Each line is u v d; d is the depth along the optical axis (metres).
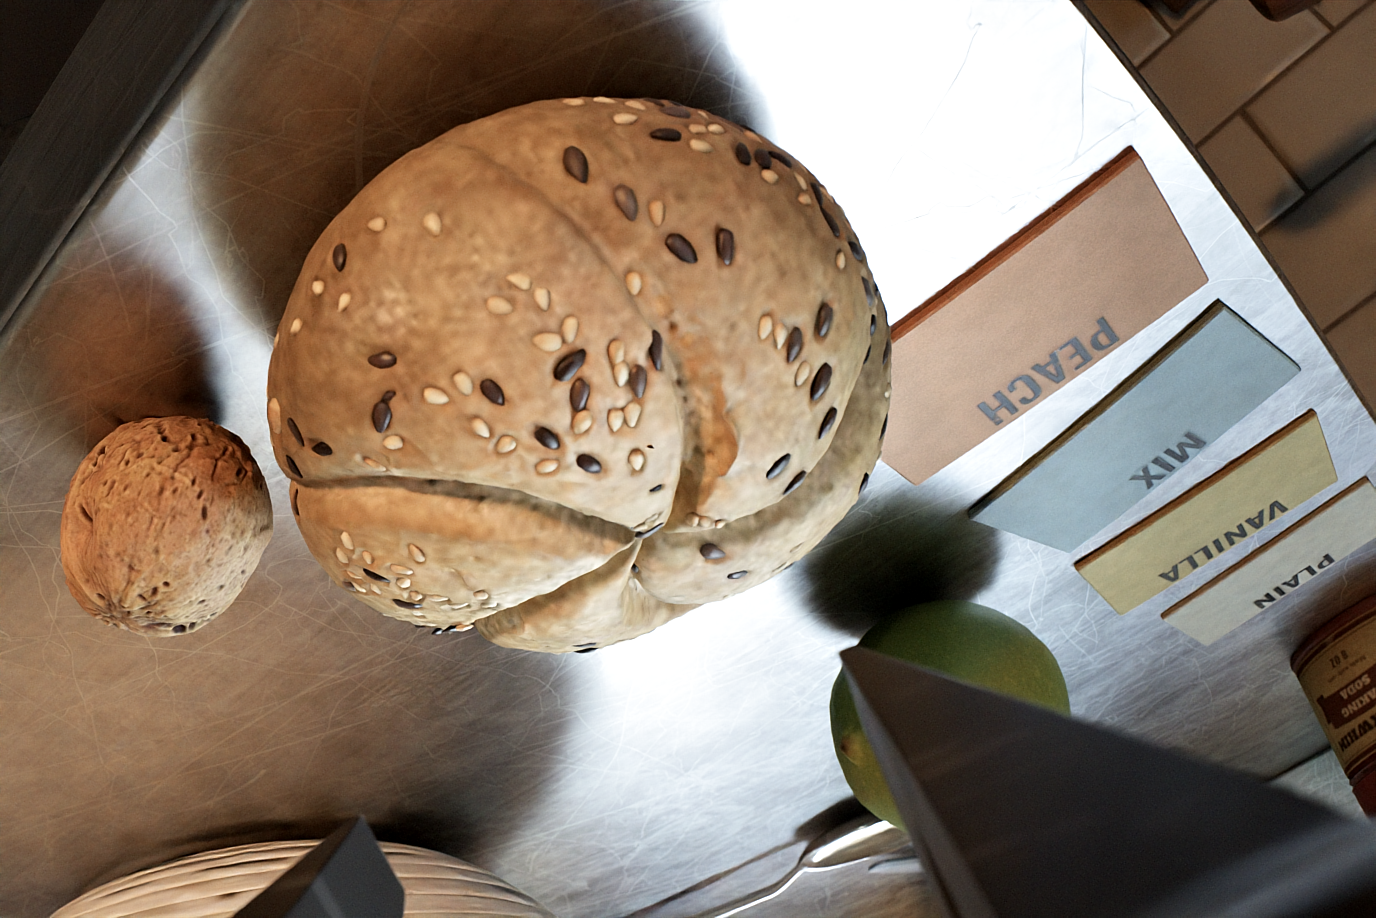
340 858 0.119
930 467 0.260
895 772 0.090
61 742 0.323
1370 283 0.556
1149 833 0.056
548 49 0.170
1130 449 0.264
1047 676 0.281
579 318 0.153
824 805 0.436
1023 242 0.206
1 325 0.211
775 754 0.388
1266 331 0.235
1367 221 0.561
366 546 0.187
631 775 0.384
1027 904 0.057
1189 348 0.234
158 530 0.202
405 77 0.173
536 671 0.319
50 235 0.199
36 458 0.232
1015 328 0.224
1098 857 0.057
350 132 0.180
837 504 0.183
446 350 0.158
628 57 0.172
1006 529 0.287
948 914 0.084
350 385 0.167
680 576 0.187
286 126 0.178
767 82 0.177
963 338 0.225
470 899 0.349
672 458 0.163
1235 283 0.221
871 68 0.175
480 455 0.164
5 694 0.300
